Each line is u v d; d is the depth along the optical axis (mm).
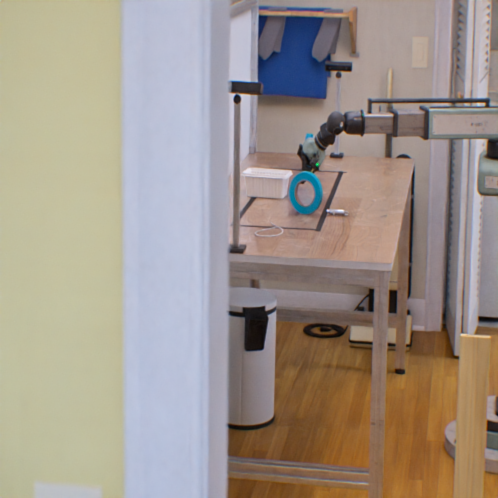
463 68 6132
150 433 1393
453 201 6427
